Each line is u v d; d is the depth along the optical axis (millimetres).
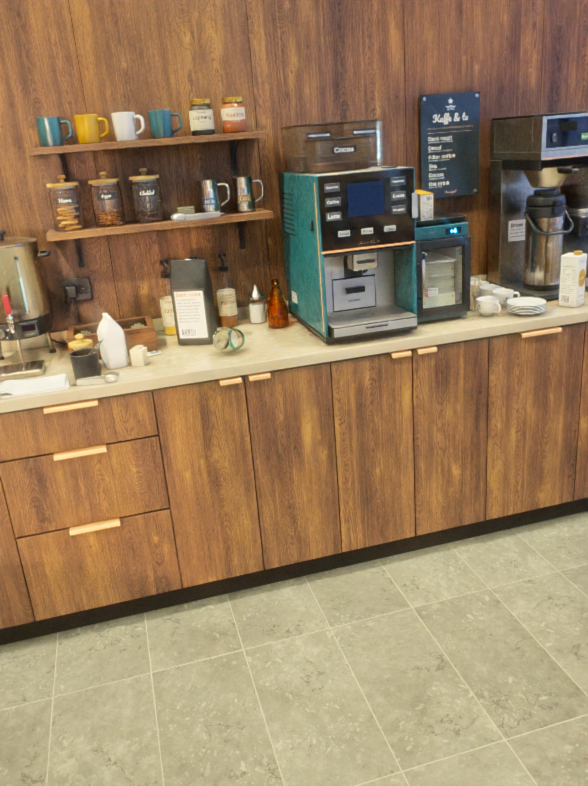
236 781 1826
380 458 2529
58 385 2164
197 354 2402
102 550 2344
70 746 1975
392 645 2267
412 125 2794
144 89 2491
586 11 2843
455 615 2383
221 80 2551
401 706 2023
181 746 1946
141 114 2514
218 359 2327
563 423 2705
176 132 2564
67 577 2340
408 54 2704
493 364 2535
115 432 2230
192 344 2514
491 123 2806
